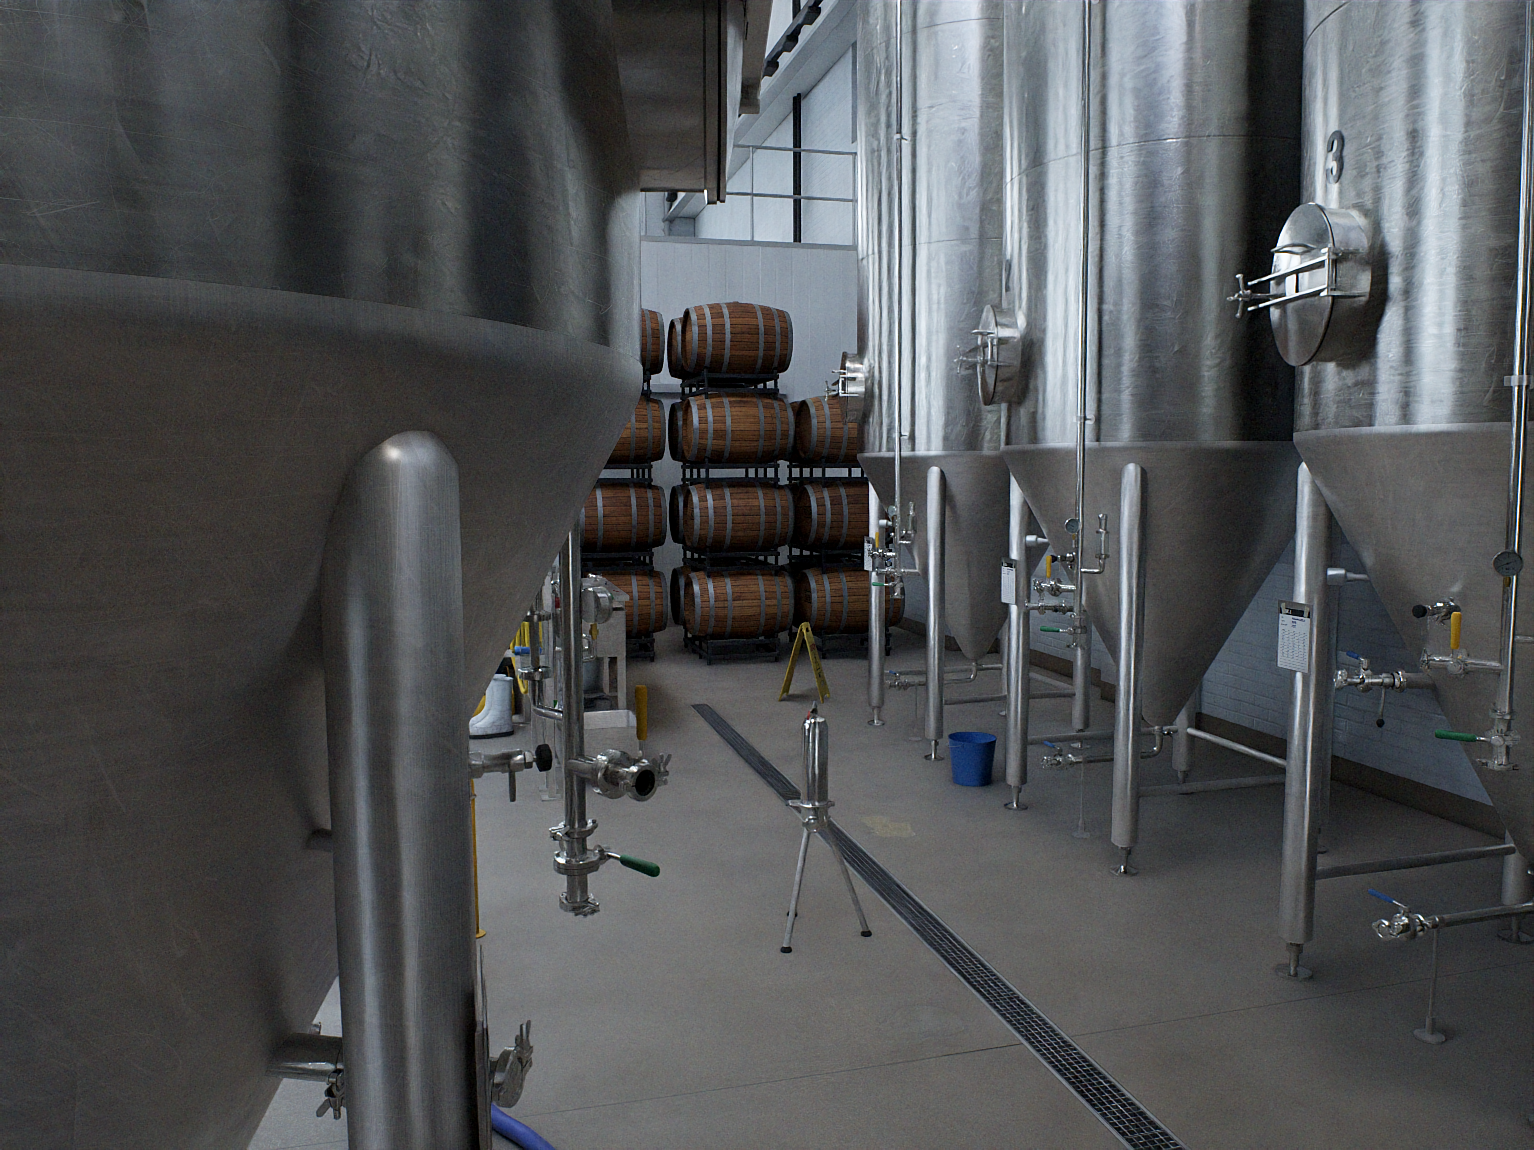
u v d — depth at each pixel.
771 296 13.231
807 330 13.377
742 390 10.369
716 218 21.519
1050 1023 3.641
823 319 13.415
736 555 10.491
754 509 10.406
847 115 14.193
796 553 13.584
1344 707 6.378
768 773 6.761
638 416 10.429
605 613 1.980
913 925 4.467
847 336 13.508
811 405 10.650
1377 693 6.137
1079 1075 3.325
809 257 13.307
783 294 13.265
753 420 10.327
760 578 10.584
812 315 13.376
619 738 6.483
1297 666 3.833
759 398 10.462
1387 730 6.074
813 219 15.679
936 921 4.491
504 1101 1.217
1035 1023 3.642
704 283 13.017
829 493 10.715
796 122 15.907
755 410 10.359
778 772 6.776
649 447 10.527
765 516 10.437
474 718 7.791
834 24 13.001
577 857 1.978
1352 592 6.296
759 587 10.524
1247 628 7.173
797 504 11.148
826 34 13.302
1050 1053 3.465
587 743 6.439
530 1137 2.945
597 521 10.396
